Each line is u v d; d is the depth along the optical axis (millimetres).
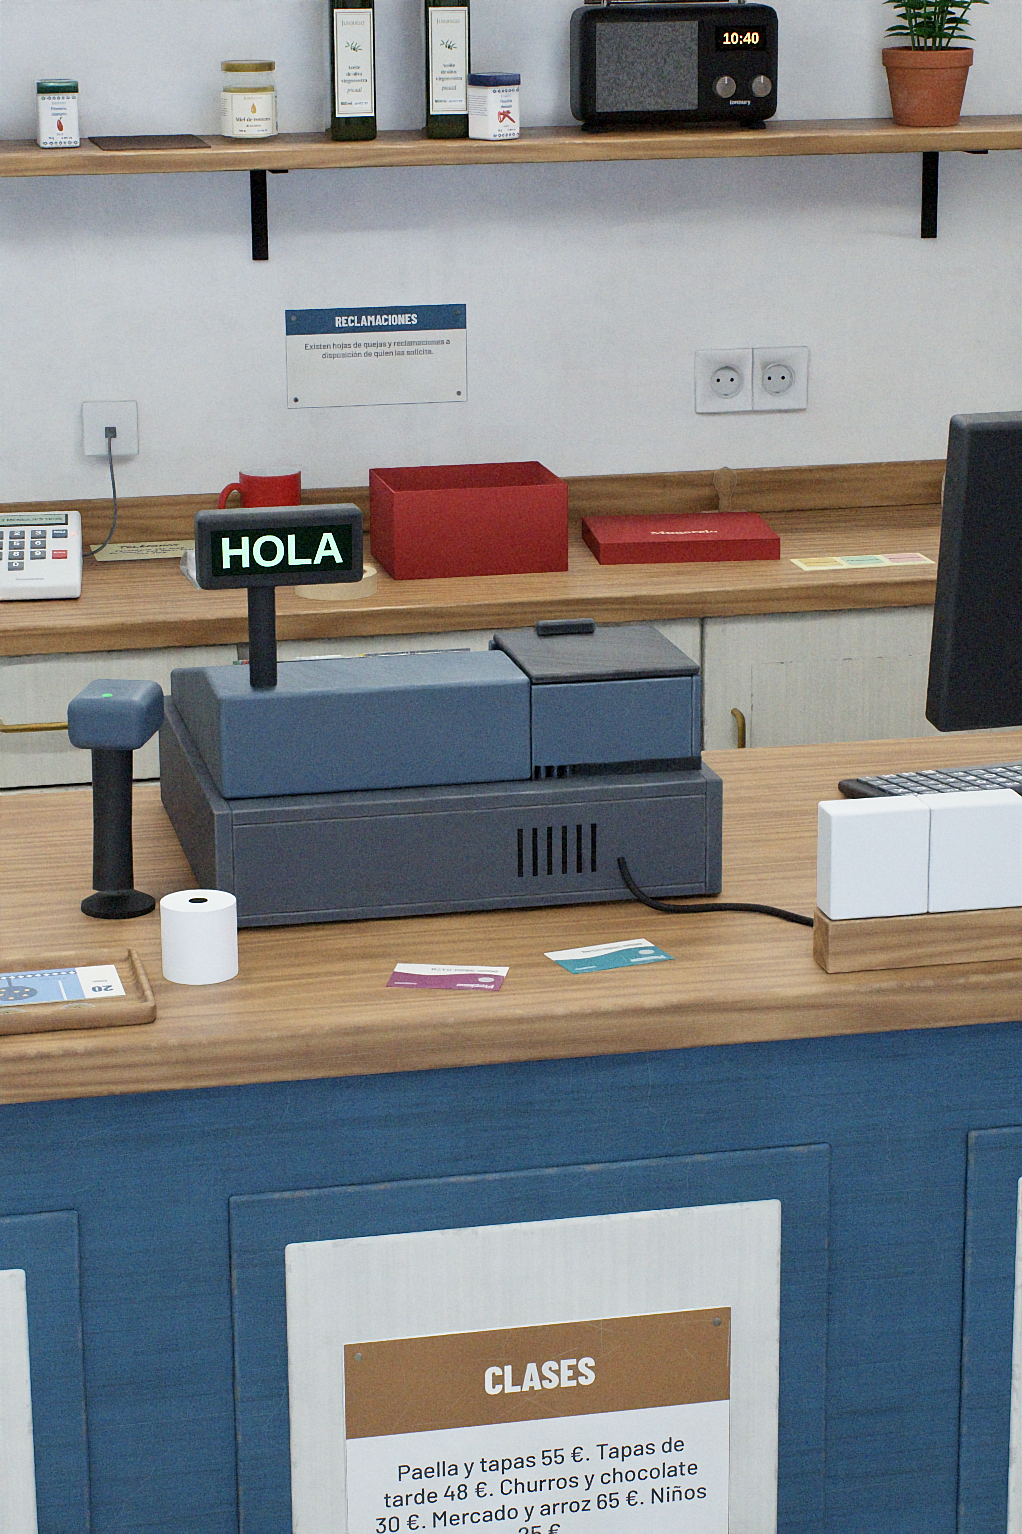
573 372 4524
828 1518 2687
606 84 4282
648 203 4488
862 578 4199
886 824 2561
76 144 4161
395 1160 2532
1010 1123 2633
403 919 2719
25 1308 2487
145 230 4358
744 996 2538
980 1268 2650
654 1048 2532
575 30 4293
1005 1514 2711
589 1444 2607
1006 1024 2611
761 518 4429
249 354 4426
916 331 4611
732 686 4203
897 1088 2605
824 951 2584
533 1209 2557
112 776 2706
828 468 4617
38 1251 2481
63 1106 2466
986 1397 2681
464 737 2718
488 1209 2549
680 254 4515
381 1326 2549
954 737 3256
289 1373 2545
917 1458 2690
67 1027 2468
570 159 4208
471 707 2713
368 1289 2539
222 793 2689
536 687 2720
